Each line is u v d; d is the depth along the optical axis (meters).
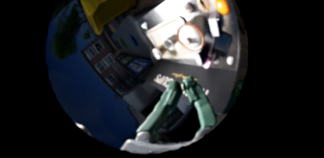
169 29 0.556
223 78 0.306
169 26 0.538
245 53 0.442
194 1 0.298
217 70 0.386
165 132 1.108
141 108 2.180
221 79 0.314
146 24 0.708
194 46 0.299
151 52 0.882
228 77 0.276
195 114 2.059
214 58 0.363
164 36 0.645
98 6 0.954
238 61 0.182
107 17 1.536
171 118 1.553
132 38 1.200
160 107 0.088
